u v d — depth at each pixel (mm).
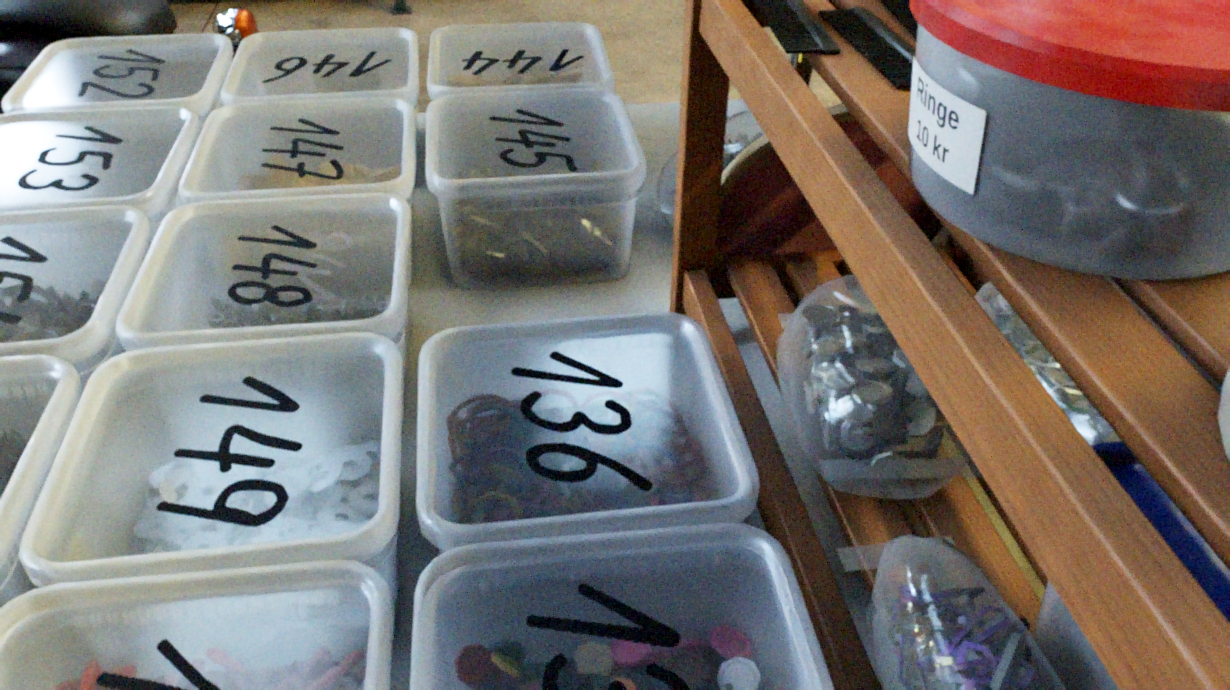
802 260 838
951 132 400
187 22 3593
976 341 356
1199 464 308
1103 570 283
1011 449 328
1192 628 258
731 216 843
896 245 409
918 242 411
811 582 563
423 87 3154
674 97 3120
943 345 370
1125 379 341
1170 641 257
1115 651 281
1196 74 330
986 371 343
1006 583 565
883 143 499
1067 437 316
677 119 1252
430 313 907
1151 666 266
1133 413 327
